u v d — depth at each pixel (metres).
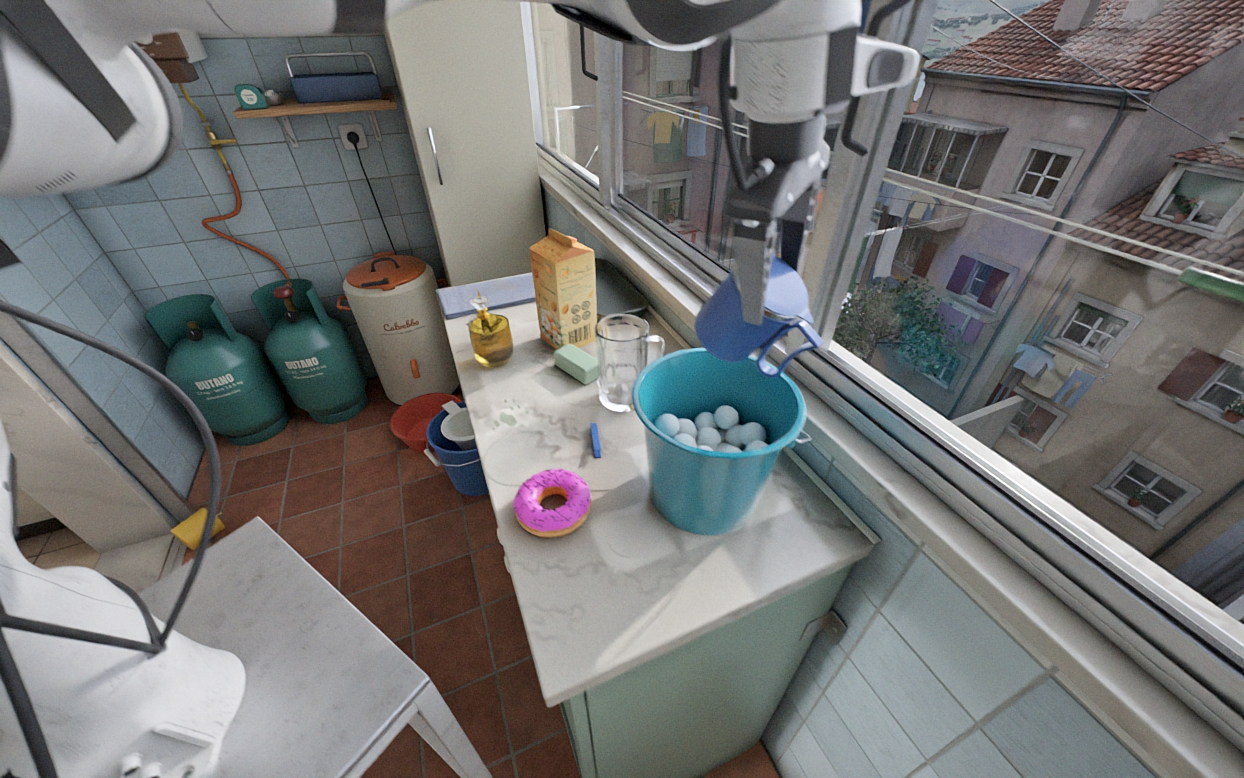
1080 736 0.451
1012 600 0.470
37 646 0.363
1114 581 0.434
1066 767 0.472
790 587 0.587
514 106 1.553
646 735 0.737
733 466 0.527
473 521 1.675
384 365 1.975
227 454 1.933
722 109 0.347
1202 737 0.381
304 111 1.491
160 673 0.462
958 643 0.554
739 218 0.395
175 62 1.338
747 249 0.416
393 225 1.992
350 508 1.720
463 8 1.363
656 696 0.649
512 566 0.599
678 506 0.608
